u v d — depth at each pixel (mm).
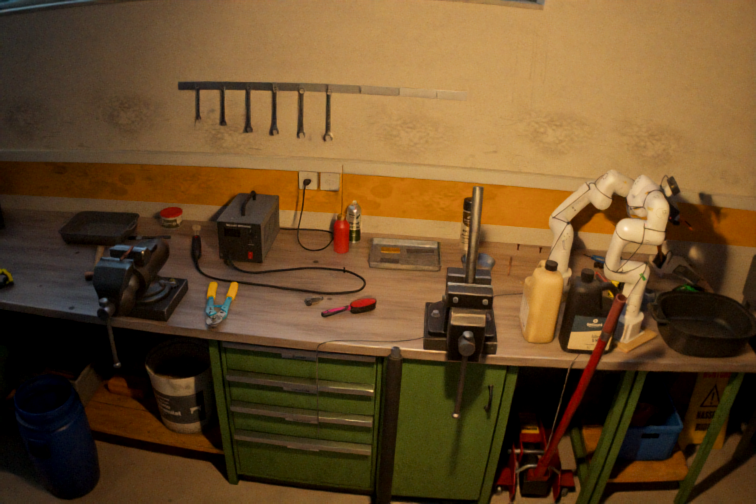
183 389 2500
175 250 2695
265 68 2642
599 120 2579
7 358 2744
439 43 2519
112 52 2666
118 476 2547
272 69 2642
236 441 2451
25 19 2617
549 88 2547
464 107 2629
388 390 2091
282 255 2686
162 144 2847
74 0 2749
